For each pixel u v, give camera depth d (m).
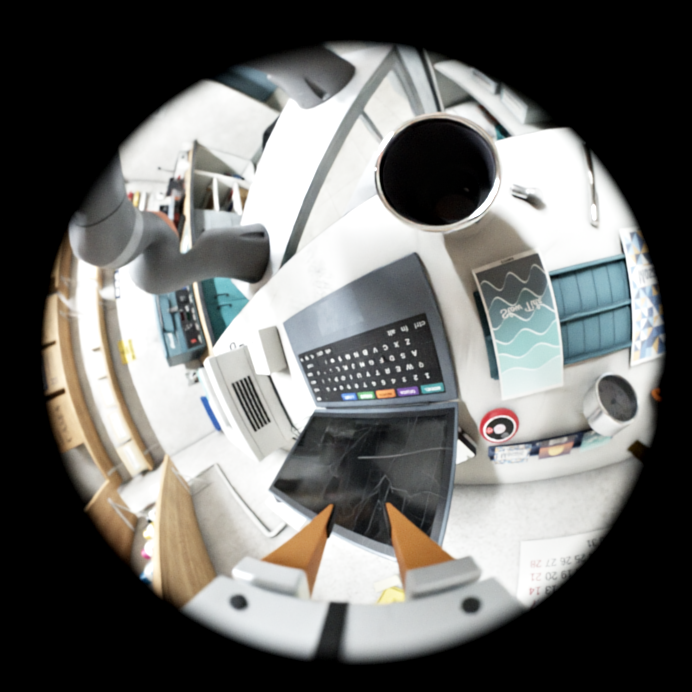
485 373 0.225
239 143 0.959
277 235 0.473
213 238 0.369
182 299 0.809
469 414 0.254
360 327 0.297
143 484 0.486
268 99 0.868
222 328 1.017
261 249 0.487
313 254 0.321
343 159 0.937
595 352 0.110
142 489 0.437
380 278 0.252
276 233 0.473
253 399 0.479
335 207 1.133
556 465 0.168
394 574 0.160
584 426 0.133
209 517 0.335
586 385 0.129
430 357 0.247
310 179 0.352
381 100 0.558
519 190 0.110
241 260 0.463
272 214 0.459
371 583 0.152
